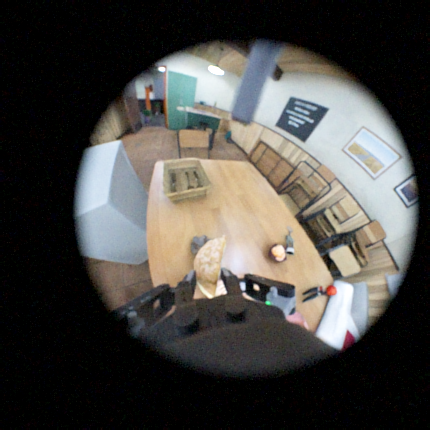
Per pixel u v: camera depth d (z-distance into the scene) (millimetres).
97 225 154
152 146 1462
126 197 339
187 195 306
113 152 258
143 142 1423
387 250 553
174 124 2216
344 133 849
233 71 1584
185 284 64
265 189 619
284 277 306
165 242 228
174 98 1562
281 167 1946
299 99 1111
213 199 401
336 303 237
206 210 355
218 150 2382
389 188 565
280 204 585
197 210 339
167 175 338
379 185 669
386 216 636
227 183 502
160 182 333
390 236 589
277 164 1950
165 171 326
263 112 1873
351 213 988
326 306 265
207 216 342
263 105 1784
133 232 329
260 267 302
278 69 947
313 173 1354
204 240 230
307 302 262
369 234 788
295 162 1709
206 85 1810
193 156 1765
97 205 138
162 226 249
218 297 52
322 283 340
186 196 310
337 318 178
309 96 968
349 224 1114
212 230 318
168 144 1724
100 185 166
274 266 322
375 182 707
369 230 790
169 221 268
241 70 1442
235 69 1447
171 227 261
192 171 444
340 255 574
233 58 963
